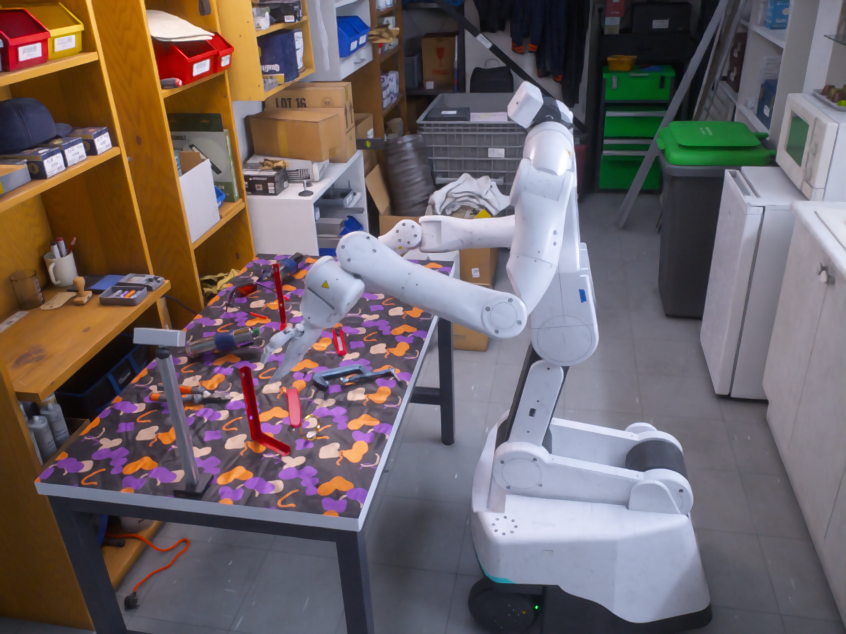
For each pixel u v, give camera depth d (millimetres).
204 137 2726
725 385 2850
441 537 2305
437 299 1363
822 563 2131
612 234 4492
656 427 2757
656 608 1849
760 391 2832
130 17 2139
